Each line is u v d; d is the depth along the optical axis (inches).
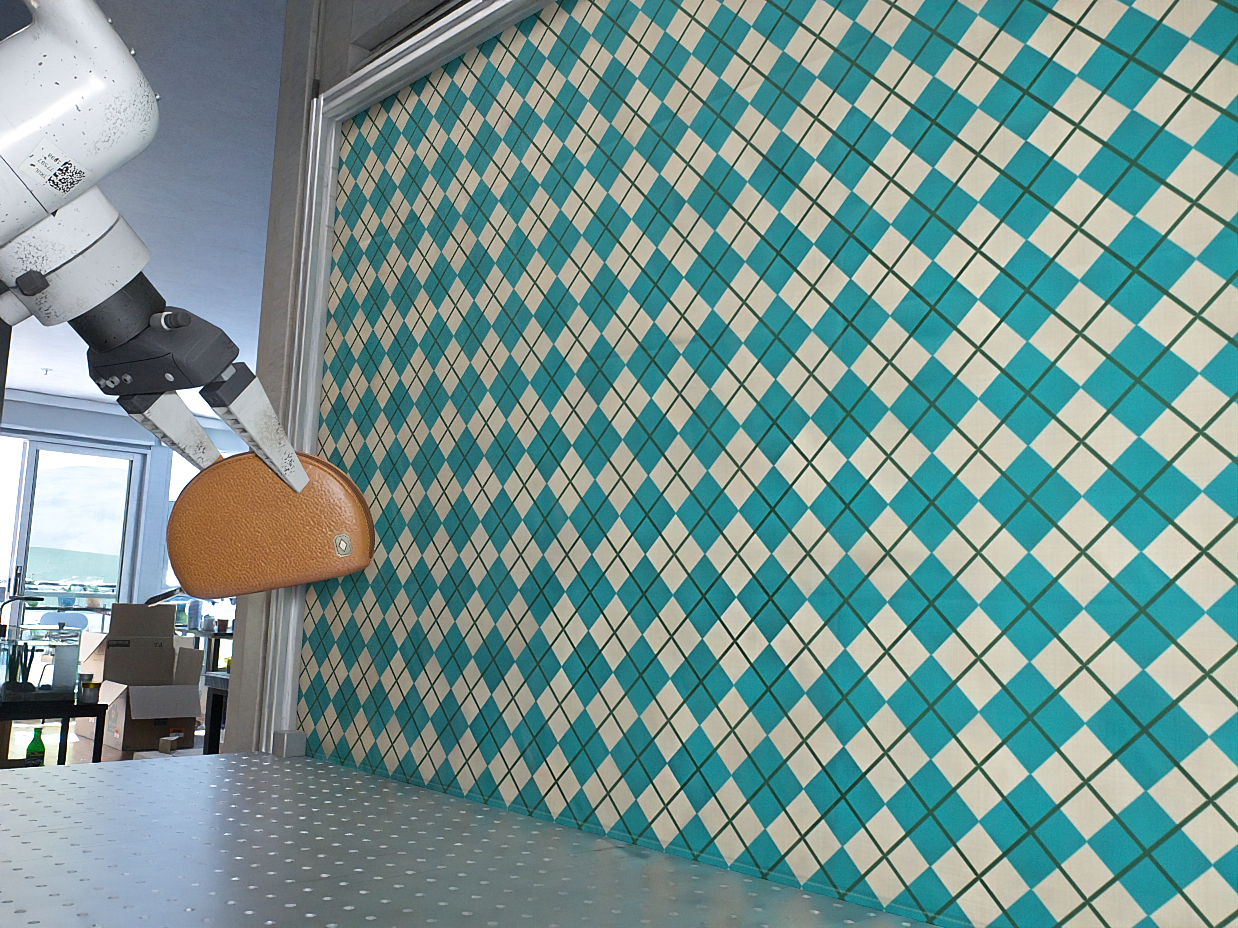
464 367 42.81
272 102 131.94
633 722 33.86
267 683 49.12
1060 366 25.25
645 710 33.55
